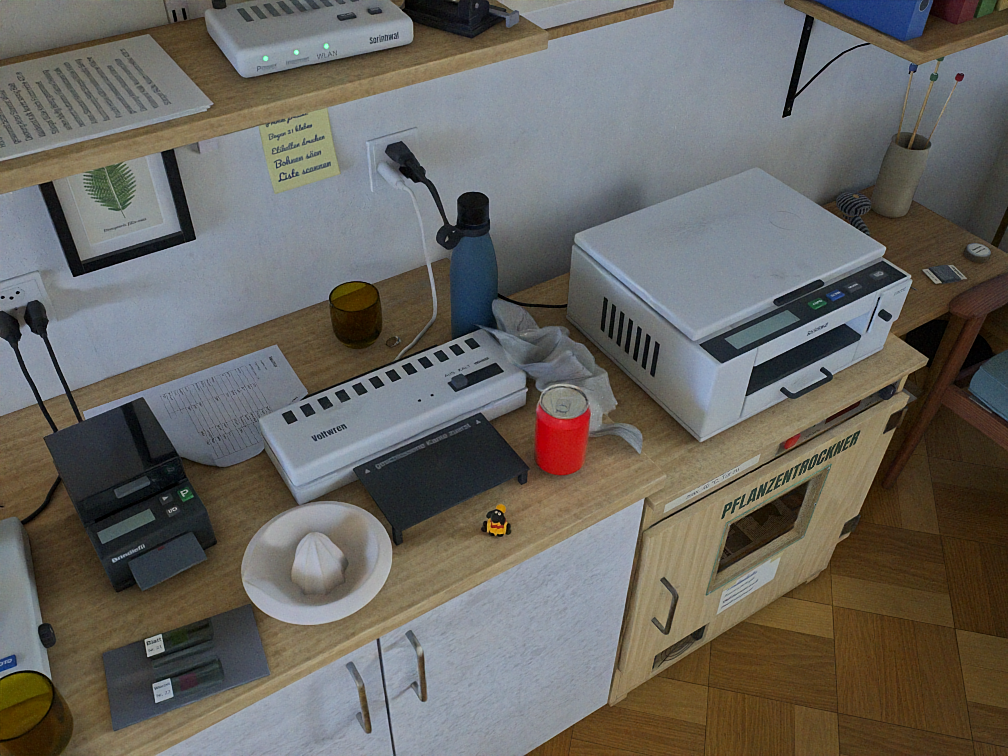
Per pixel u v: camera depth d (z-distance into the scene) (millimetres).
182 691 1020
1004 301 1881
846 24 1627
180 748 1070
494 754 1589
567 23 1459
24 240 1214
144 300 1363
